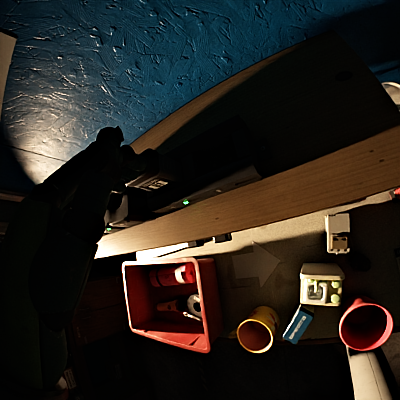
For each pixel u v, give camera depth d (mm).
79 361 1247
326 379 888
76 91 262
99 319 1597
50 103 263
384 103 165
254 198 252
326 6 169
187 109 353
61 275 62
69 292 64
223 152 274
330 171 201
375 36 200
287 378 1043
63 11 133
